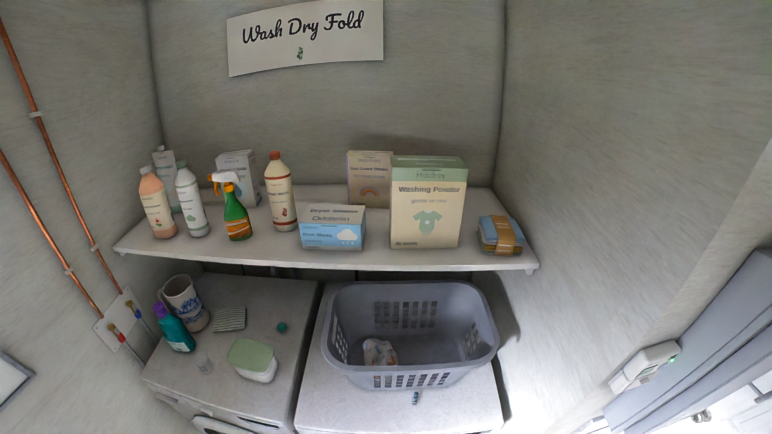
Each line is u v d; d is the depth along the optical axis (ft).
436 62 2.960
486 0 2.447
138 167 2.945
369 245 2.632
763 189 0.497
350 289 3.156
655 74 0.837
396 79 3.103
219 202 3.455
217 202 3.458
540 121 2.255
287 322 3.601
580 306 1.659
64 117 1.614
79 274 1.939
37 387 1.249
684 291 0.804
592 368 1.370
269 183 2.538
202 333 3.257
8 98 1.062
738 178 0.520
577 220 1.778
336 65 3.018
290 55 2.874
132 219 2.898
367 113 3.344
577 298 1.713
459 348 3.202
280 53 2.853
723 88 0.524
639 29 0.849
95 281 2.173
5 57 0.970
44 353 1.386
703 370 0.829
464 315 3.191
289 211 2.720
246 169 3.033
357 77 3.100
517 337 2.694
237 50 2.784
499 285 3.395
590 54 1.321
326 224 2.426
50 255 1.581
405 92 3.187
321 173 3.786
